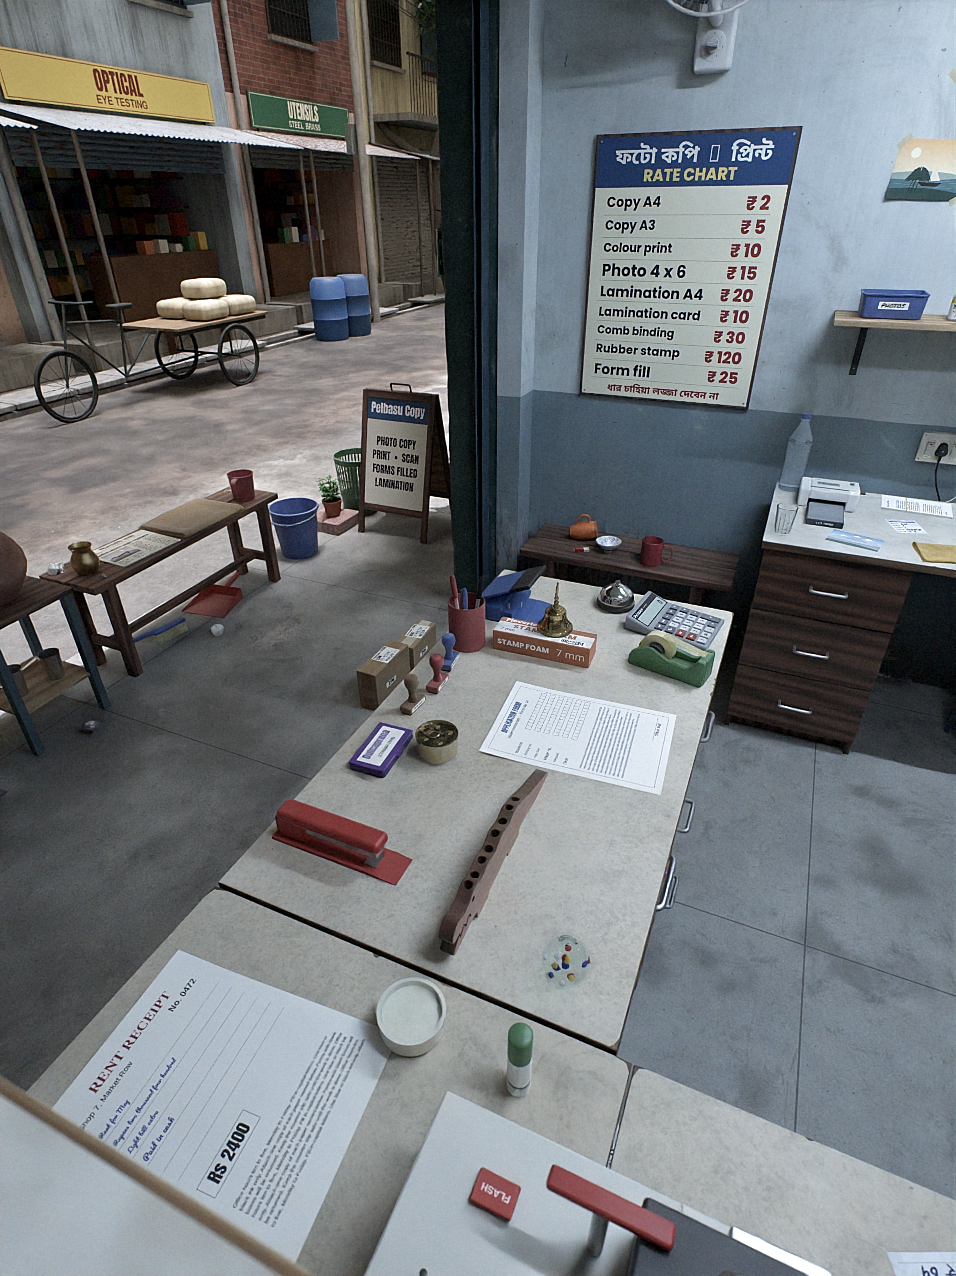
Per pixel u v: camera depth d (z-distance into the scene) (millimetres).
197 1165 667
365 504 4064
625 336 2606
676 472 2787
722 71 2108
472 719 1237
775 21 2033
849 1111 1495
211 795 2312
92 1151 212
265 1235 621
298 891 932
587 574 3176
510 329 2640
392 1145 680
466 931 856
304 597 3464
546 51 2290
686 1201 640
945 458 2352
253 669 2933
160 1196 202
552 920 891
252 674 2902
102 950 1835
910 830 2156
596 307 2597
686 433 2698
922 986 1730
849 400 2423
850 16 1966
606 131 2330
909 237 2147
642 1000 1707
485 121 2308
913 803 2251
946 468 2404
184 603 3423
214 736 2567
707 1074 1561
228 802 2284
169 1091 723
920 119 2010
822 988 1728
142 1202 200
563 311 2664
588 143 2367
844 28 1982
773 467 2630
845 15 1969
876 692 2757
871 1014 1672
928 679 2781
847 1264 601
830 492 2331
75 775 2399
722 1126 691
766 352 2454
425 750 1126
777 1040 1623
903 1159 1420
